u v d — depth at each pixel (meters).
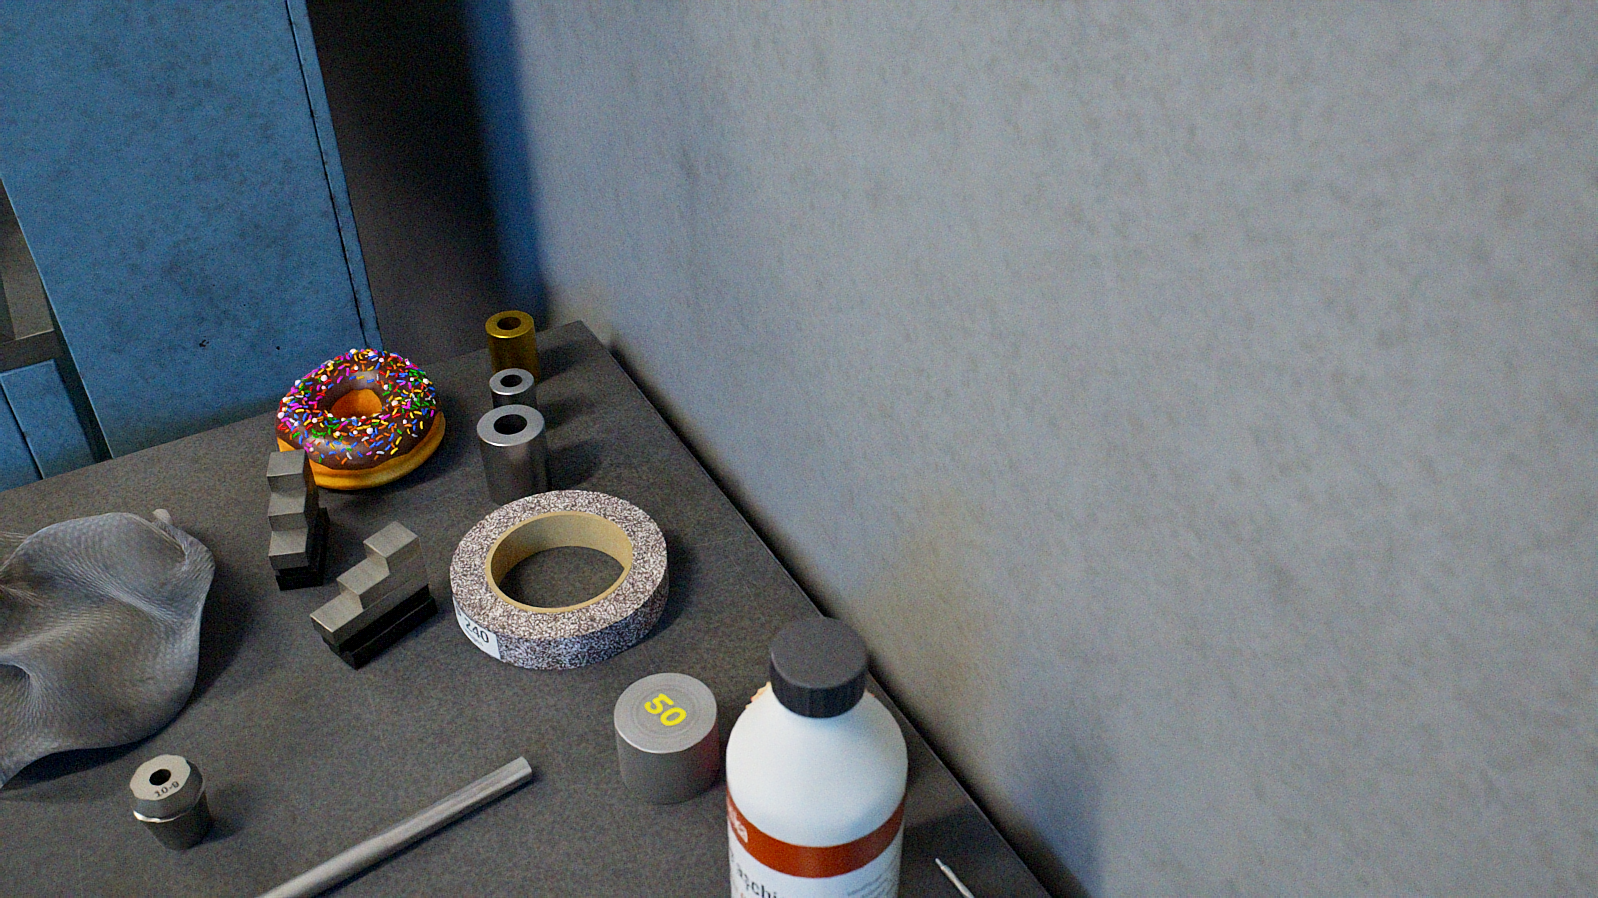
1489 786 0.410
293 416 0.839
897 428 0.673
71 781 0.684
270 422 0.909
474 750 0.700
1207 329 0.456
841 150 0.634
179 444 0.890
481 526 0.794
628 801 0.676
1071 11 0.465
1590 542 0.354
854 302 0.671
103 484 0.859
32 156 0.835
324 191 0.941
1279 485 0.449
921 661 0.734
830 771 0.503
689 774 0.665
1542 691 0.382
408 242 1.610
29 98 0.816
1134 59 0.445
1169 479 0.499
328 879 0.631
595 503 0.810
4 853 0.652
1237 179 0.422
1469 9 0.336
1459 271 0.363
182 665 0.727
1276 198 0.411
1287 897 0.515
